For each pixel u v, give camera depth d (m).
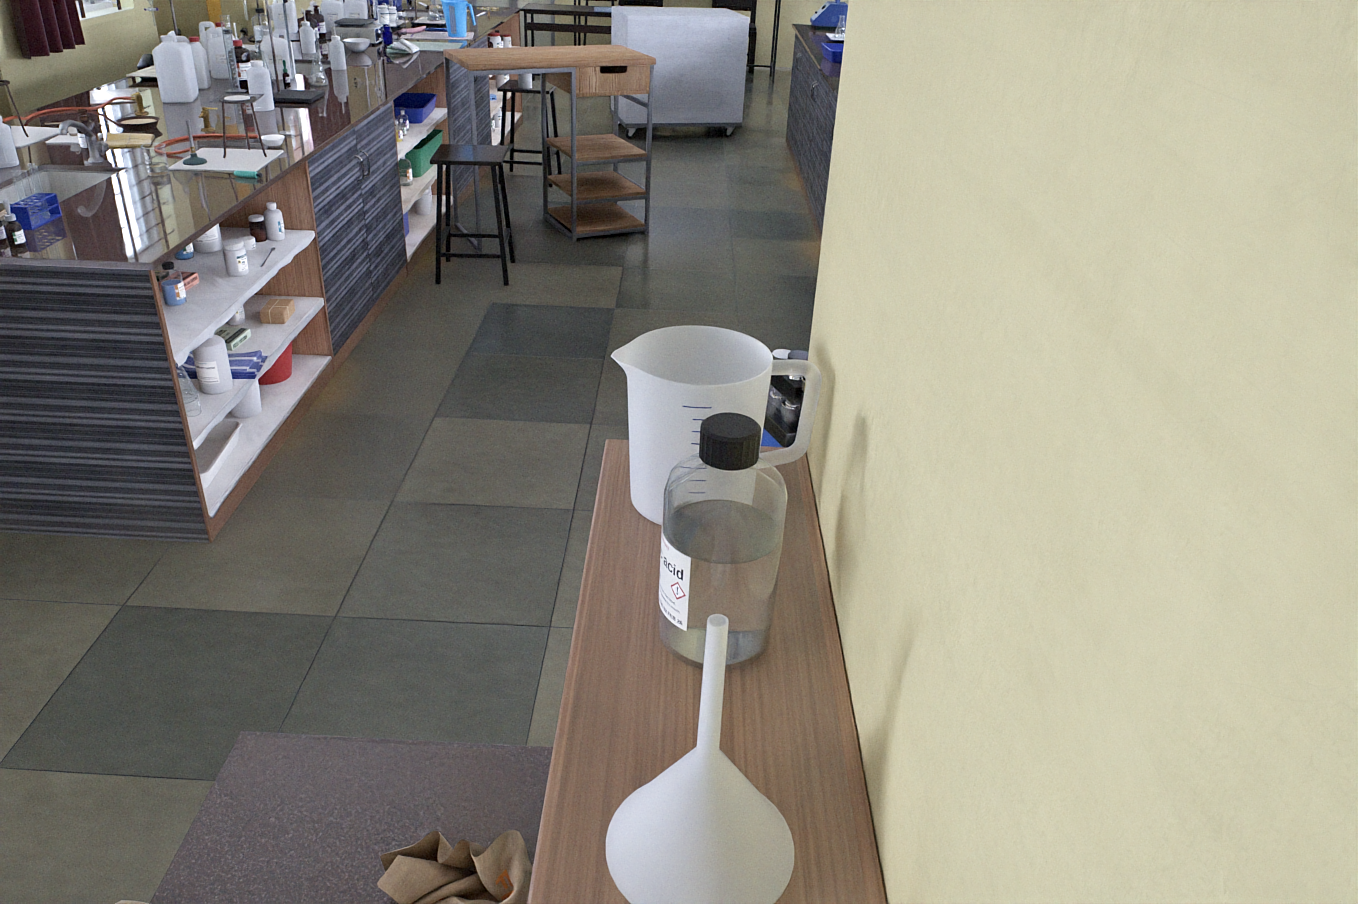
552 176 5.988
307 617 2.787
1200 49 0.243
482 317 4.713
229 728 2.415
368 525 3.190
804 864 0.545
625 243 5.756
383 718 2.470
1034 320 0.352
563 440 3.725
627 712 0.640
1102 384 0.293
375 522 3.206
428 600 2.877
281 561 3.005
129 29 6.787
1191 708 0.234
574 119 5.403
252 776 1.184
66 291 2.668
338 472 3.459
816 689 0.666
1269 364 0.209
